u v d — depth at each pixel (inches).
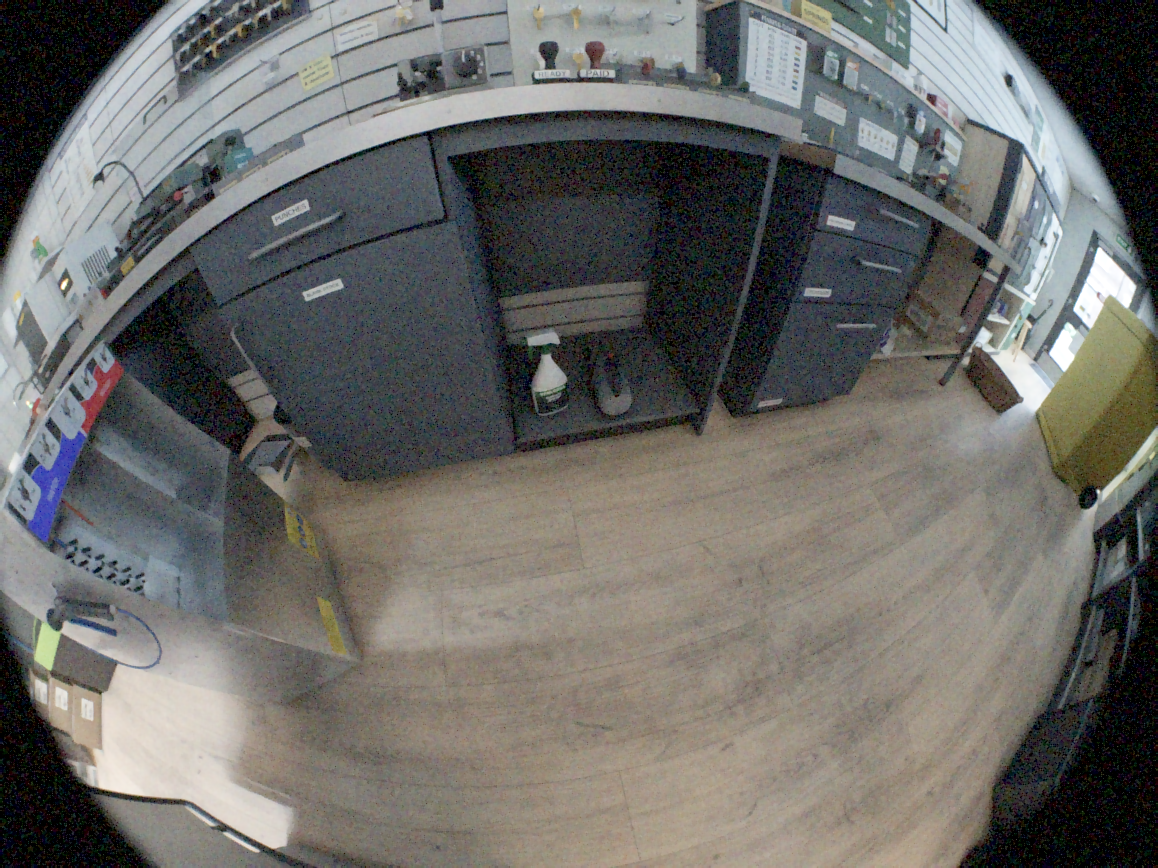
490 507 36.49
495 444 34.22
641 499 36.23
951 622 20.85
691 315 36.33
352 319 20.65
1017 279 30.11
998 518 26.68
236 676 14.82
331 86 17.71
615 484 37.63
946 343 40.45
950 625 20.68
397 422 29.22
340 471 32.67
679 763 19.53
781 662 23.87
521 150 28.77
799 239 22.96
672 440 41.18
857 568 28.22
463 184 21.08
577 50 16.85
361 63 16.91
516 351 47.84
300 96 16.96
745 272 24.56
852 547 29.85
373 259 17.91
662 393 40.81
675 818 16.17
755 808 15.40
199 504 18.70
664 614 28.30
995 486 30.24
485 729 22.23
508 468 39.73
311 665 20.53
